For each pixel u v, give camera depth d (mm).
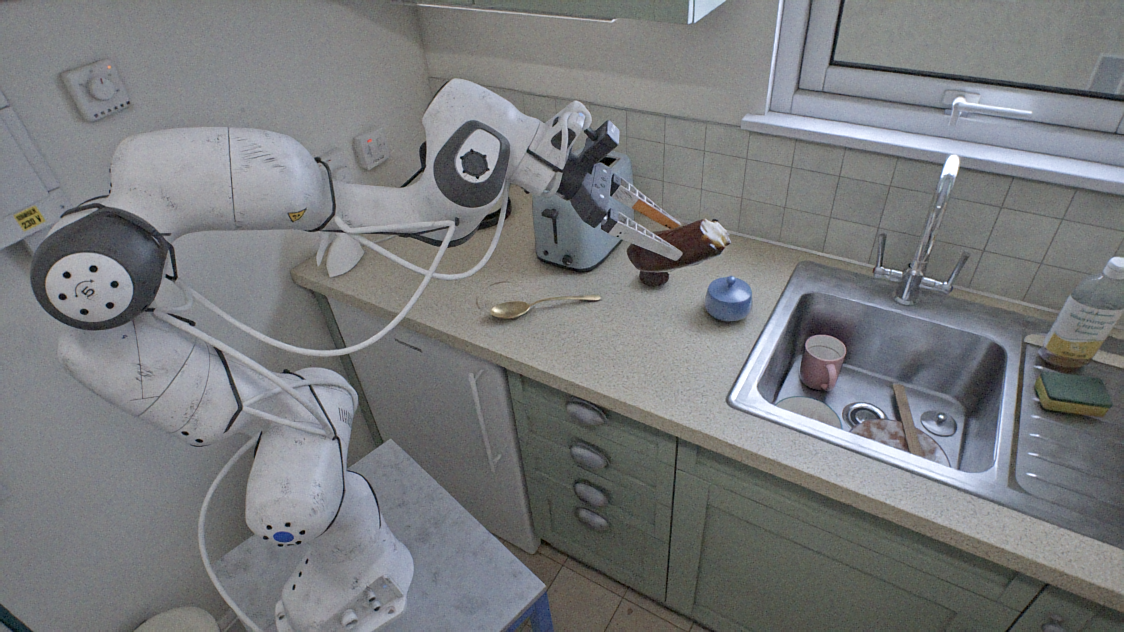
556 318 1350
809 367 1340
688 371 1202
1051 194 1137
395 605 992
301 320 1647
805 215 1421
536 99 1629
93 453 1277
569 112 787
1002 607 1007
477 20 1595
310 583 937
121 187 612
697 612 1556
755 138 1379
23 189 970
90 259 565
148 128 1193
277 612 997
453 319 1373
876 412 1306
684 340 1269
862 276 1378
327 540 867
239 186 640
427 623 976
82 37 1059
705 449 1187
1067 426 1040
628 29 1398
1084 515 912
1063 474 974
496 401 1456
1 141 928
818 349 1388
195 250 1345
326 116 1532
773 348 1230
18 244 1066
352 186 806
